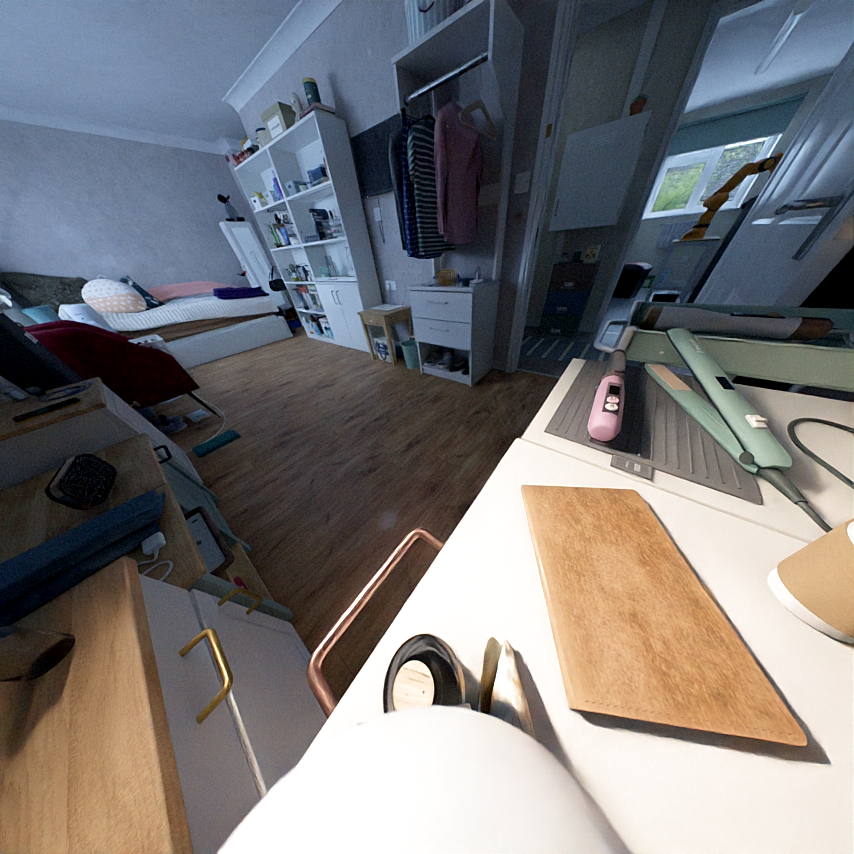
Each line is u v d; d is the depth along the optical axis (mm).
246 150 2129
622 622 156
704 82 2647
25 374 936
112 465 706
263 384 2275
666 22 1525
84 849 173
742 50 2194
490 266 1677
